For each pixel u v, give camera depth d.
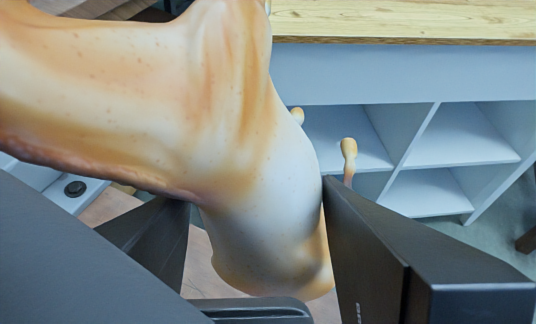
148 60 0.083
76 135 0.073
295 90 0.815
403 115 1.070
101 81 0.074
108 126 0.076
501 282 0.064
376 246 0.084
